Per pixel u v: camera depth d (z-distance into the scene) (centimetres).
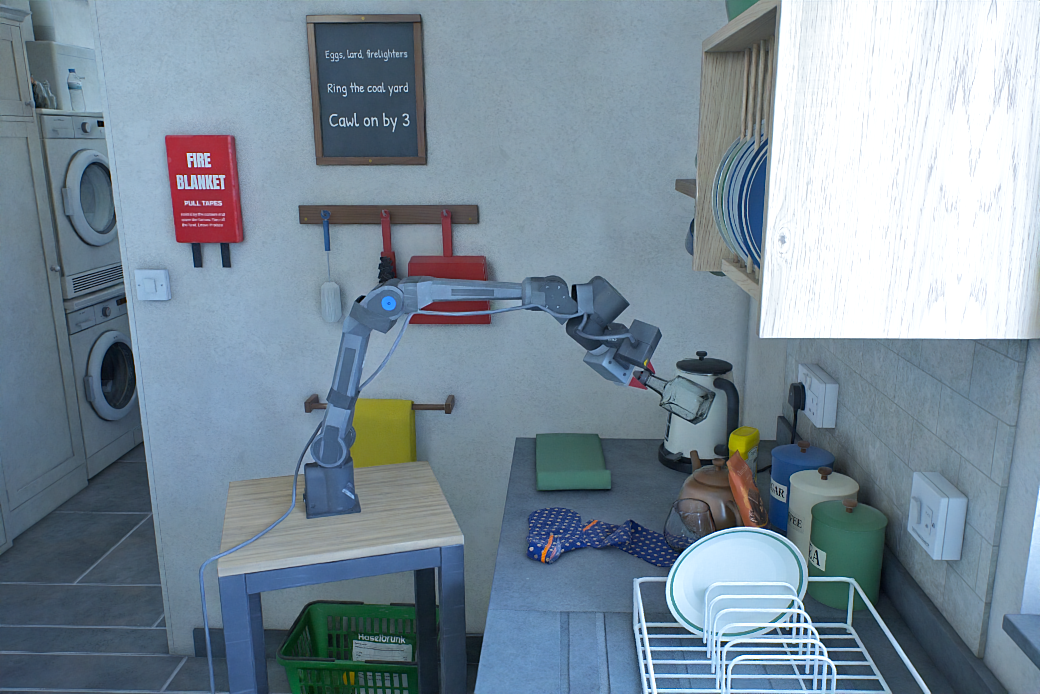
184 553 261.4
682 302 234.9
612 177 227.5
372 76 223.4
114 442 430.2
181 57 225.2
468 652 263.6
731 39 114.4
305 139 228.9
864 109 86.0
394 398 245.8
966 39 84.0
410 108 225.0
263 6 221.1
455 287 140.6
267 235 235.8
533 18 218.7
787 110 86.4
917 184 87.6
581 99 223.0
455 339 240.6
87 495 392.9
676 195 227.9
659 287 234.2
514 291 140.5
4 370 344.5
